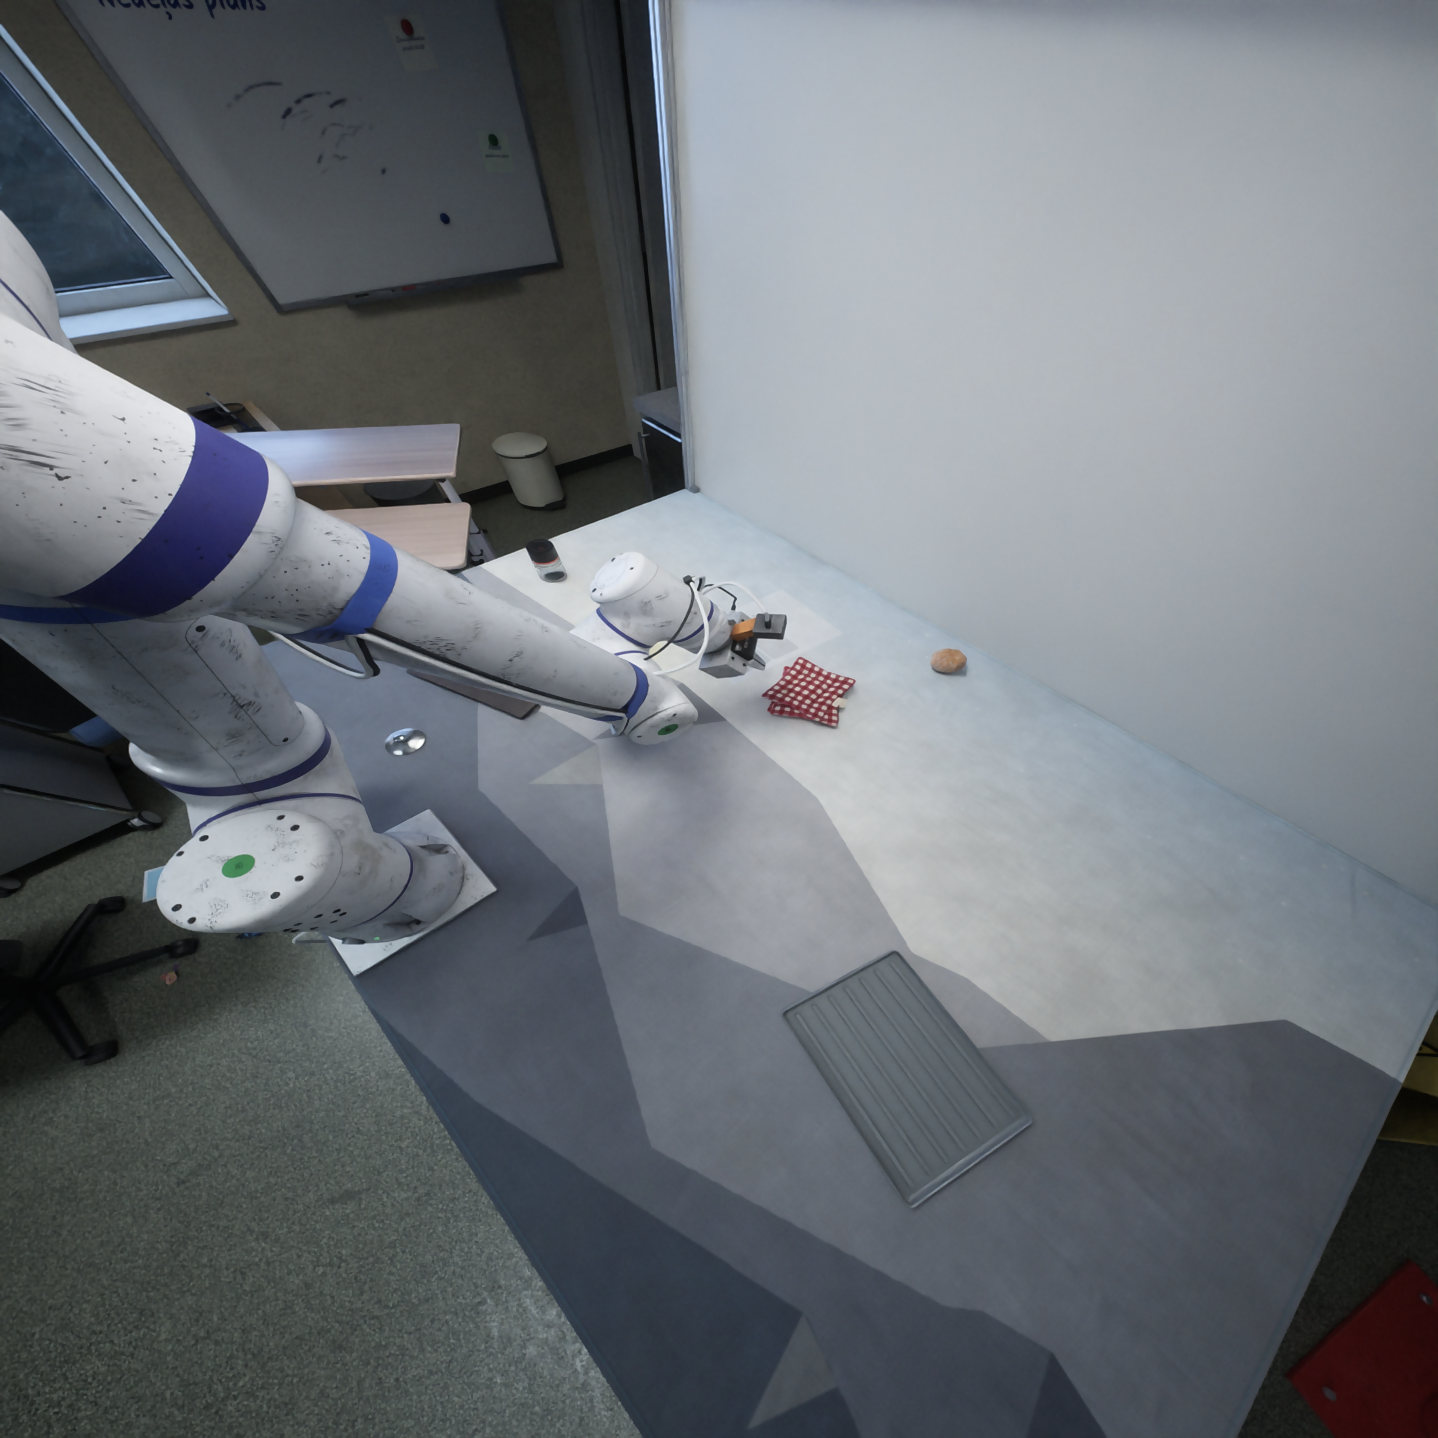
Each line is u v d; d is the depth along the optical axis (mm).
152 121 1336
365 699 978
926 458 874
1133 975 745
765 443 1106
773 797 889
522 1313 1091
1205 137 464
